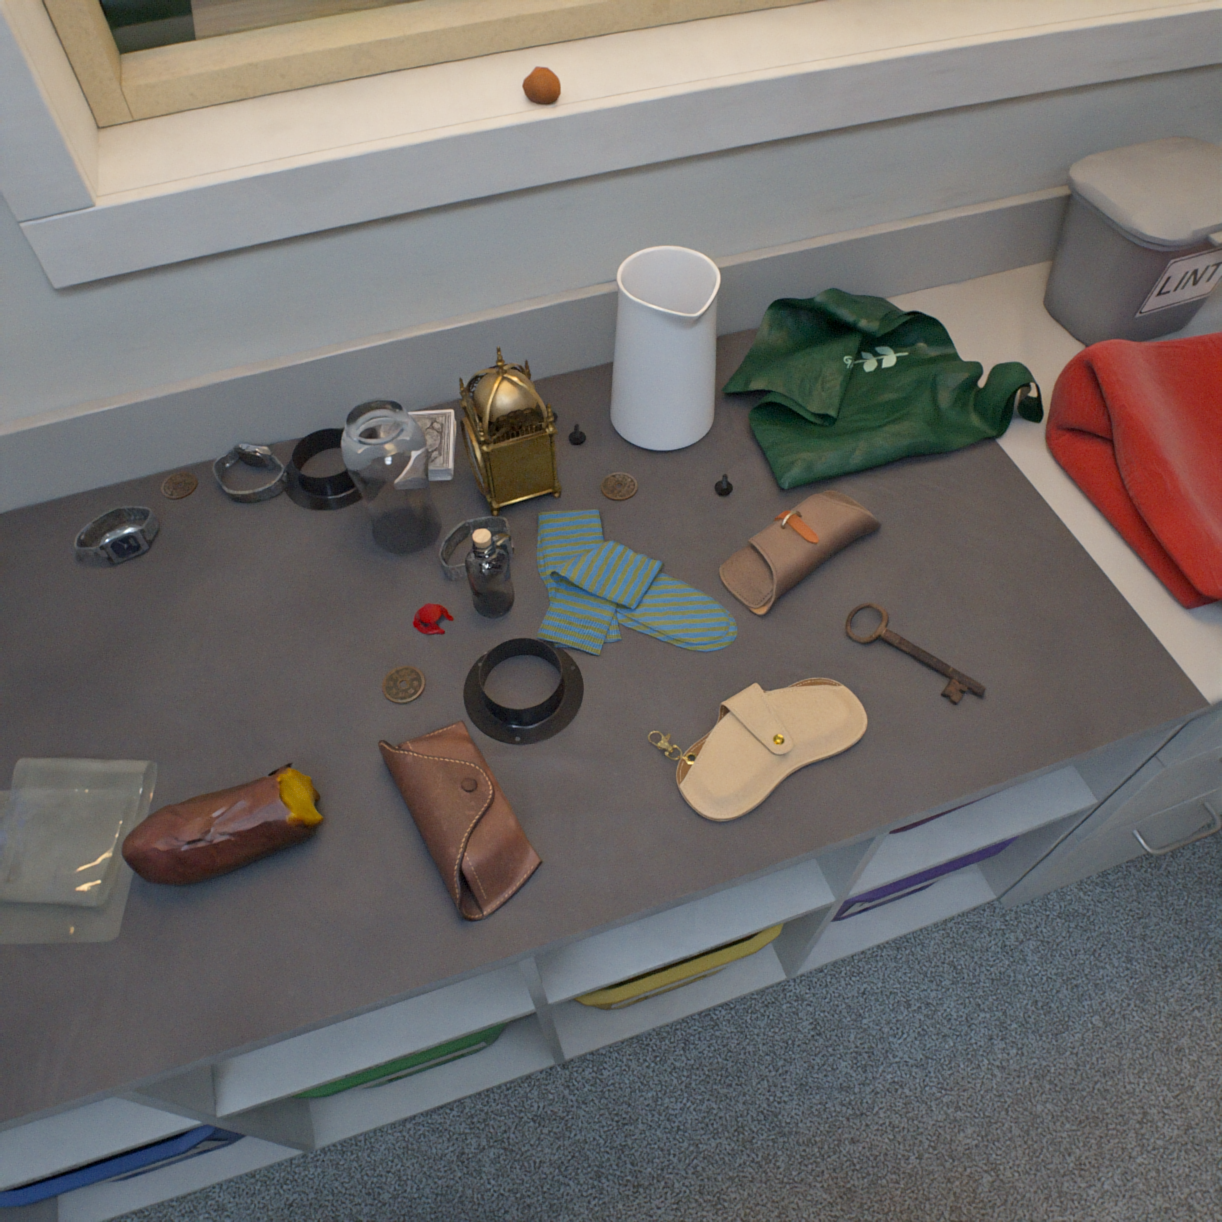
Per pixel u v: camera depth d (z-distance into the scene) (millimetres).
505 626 854
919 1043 1449
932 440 950
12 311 810
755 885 1099
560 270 970
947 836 1129
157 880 681
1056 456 953
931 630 841
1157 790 1121
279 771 732
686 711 798
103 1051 644
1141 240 929
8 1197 1036
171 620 865
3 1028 654
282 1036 666
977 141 1009
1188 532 841
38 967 679
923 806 742
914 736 779
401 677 821
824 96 887
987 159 1033
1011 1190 1325
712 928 1071
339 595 878
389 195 826
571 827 738
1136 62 968
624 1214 1322
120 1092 652
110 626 863
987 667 817
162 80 813
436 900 706
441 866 684
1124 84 1009
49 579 898
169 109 834
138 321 859
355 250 876
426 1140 1384
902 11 937
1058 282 1068
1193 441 938
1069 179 987
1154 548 868
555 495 939
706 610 854
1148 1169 1333
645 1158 1364
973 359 1060
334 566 899
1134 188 949
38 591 889
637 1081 1427
